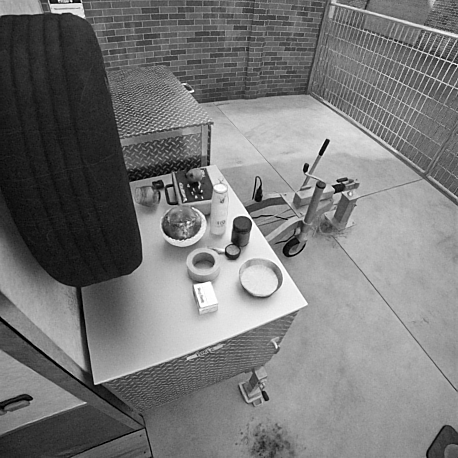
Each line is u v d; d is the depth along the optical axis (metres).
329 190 2.153
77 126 0.413
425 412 1.484
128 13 2.974
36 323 0.520
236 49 3.808
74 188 0.434
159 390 0.973
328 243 2.394
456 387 1.587
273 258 1.056
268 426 1.421
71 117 0.411
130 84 1.625
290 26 3.842
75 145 0.417
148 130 1.227
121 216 0.502
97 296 0.893
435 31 2.599
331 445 1.362
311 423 1.438
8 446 0.803
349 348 1.757
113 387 0.779
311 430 1.413
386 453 1.340
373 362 1.693
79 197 0.443
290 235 2.429
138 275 0.963
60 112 0.403
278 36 3.891
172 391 1.049
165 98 1.488
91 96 0.425
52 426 0.830
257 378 1.291
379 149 3.658
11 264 0.481
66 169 0.422
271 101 4.456
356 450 1.347
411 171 3.347
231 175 2.962
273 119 3.980
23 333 0.445
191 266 0.948
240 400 1.512
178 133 1.302
